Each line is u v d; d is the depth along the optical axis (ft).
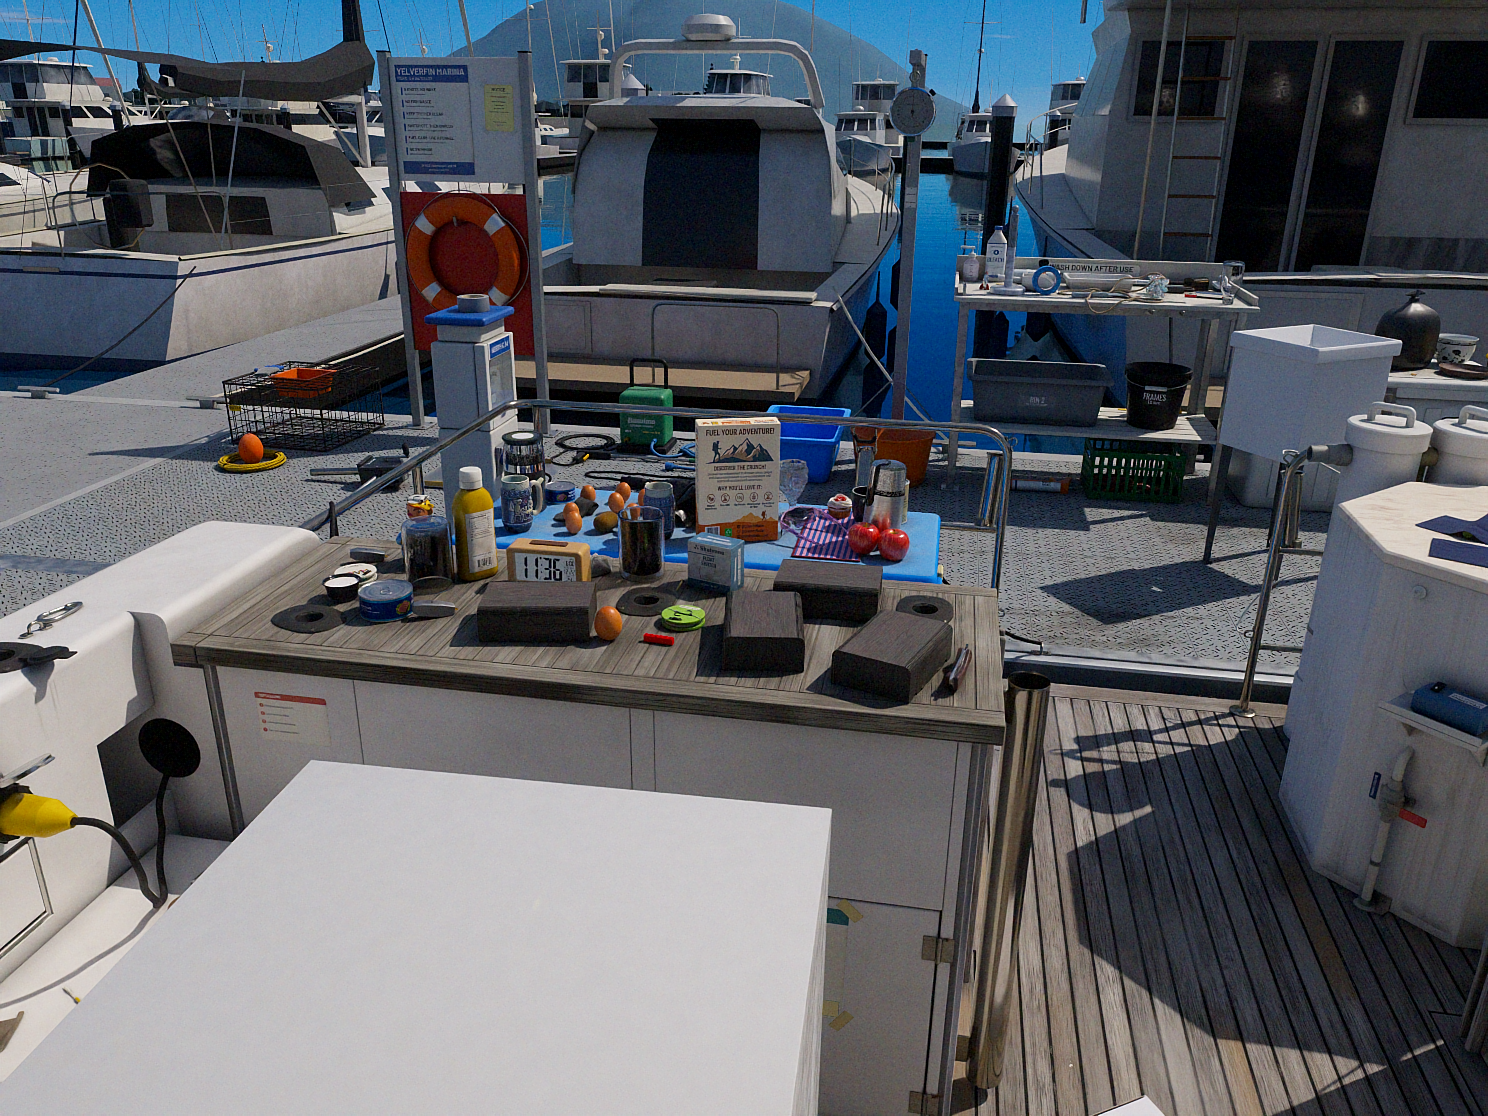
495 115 17.873
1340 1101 6.401
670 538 9.391
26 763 4.795
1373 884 7.912
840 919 5.548
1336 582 8.357
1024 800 5.643
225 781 5.954
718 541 6.280
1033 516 15.878
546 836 3.848
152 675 5.793
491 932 3.392
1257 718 10.533
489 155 18.122
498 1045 2.980
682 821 3.939
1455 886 7.534
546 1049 2.969
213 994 3.141
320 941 3.347
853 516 9.647
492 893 3.563
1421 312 15.662
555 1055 2.951
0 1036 4.667
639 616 6.001
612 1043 2.991
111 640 5.509
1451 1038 6.855
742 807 4.023
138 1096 2.813
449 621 5.916
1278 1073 6.585
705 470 9.053
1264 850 8.613
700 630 5.849
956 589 6.399
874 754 5.180
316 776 4.181
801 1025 3.058
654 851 3.776
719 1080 2.880
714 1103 2.812
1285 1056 6.706
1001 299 15.709
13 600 12.738
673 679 5.334
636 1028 3.041
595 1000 3.136
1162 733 10.253
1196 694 11.439
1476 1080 6.554
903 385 18.098
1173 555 14.502
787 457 17.100
